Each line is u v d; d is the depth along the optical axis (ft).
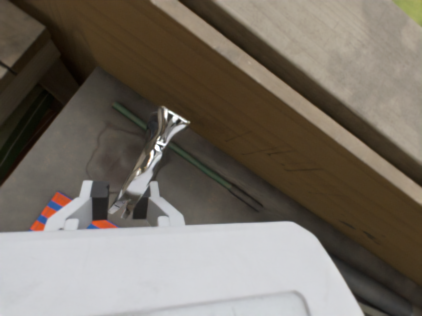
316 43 0.961
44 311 0.267
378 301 2.109
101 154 1.859
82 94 1.863
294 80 1.012
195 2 0.935
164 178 1.951
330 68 0.967
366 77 1.003
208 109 1.434
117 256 0.337
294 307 0.335
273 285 0.347
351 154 1.008
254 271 0.360
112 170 1.867
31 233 0.344
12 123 2.903
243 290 0.332
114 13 1.068
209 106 1.387
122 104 1.924
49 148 1.781
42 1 1.798
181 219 0.452
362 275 2.107
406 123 1.031
